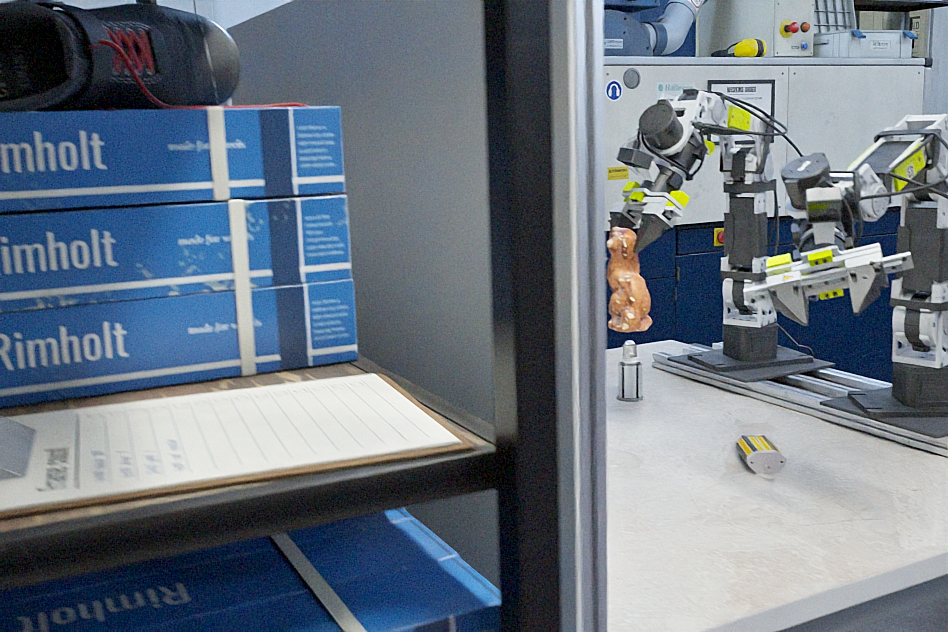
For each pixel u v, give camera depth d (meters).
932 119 1.503
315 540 0.793
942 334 1.553
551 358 0.616
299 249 0.877
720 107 1.699
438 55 1.050
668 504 1.337
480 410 1.055
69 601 0.701
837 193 1.245
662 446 1.580
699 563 1.154
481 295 1.024
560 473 0.923
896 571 1.129
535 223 0.597
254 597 0.698
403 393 0.785
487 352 1.026
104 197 0.801
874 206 1.361
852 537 1.212
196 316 0.845
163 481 0.596
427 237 1.125
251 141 0.846
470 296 1.046
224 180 0.839
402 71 1.135
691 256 3.771
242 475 0.606
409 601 0.684
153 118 0.808
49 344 0.797
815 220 1.272
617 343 3.678
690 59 3.591
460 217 1.046
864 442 1.568
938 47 6.485
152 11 0.946
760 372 1.880
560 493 0.927
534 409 0.616
